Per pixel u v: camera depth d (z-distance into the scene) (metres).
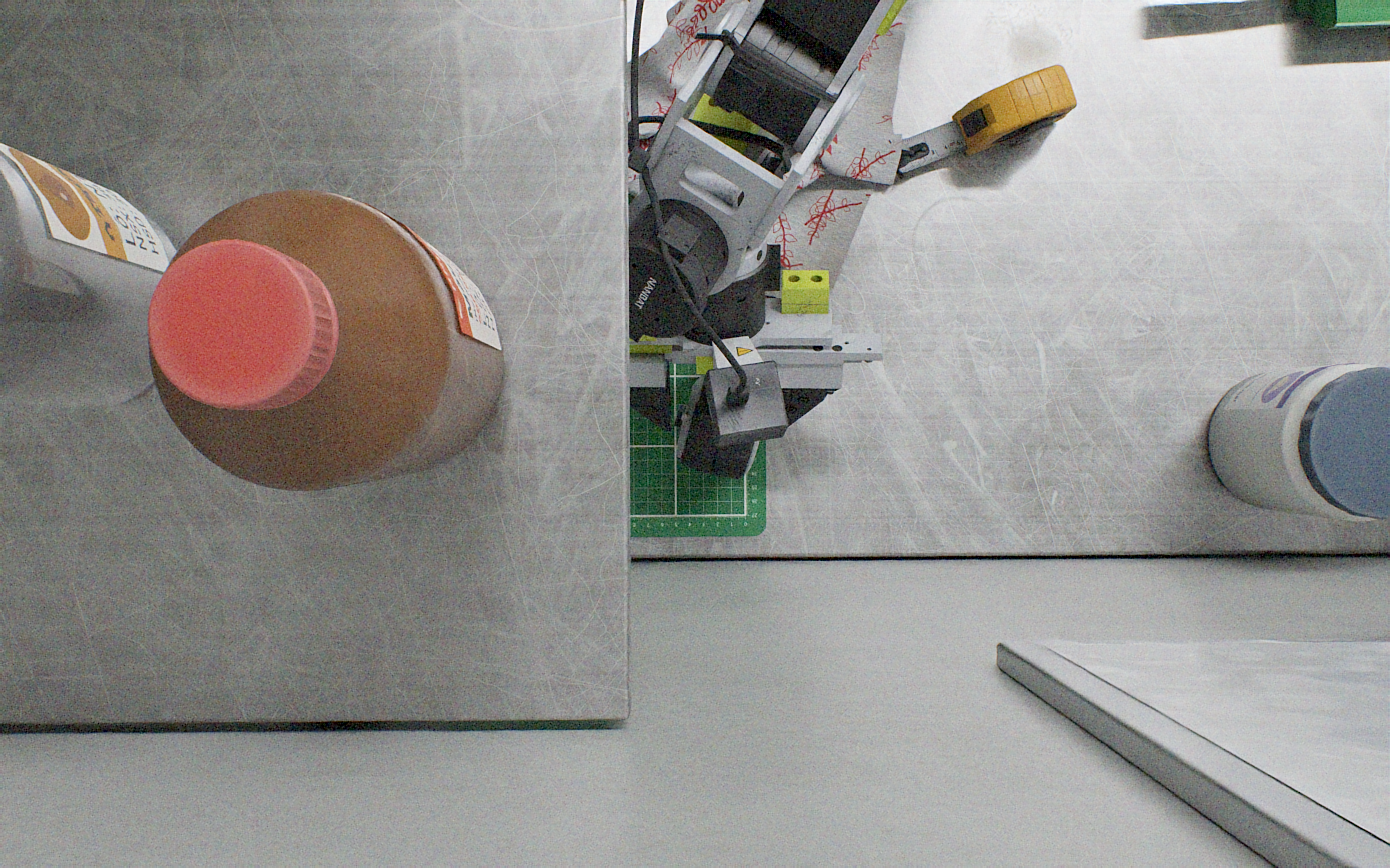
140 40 0.455
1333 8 0.984
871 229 1.025
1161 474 1.025
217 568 0.455
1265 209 1.025
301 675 0.455
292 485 0.333
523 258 0.455
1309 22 1.025
